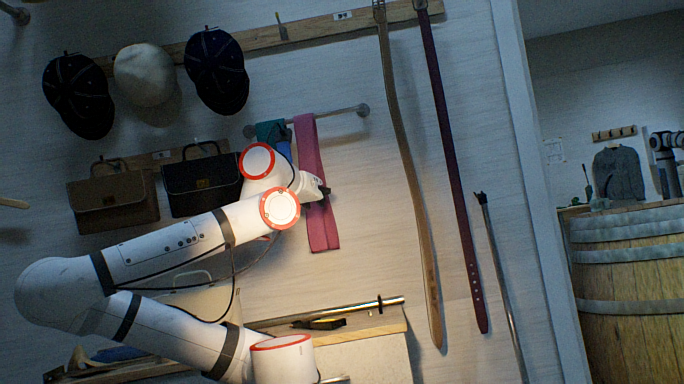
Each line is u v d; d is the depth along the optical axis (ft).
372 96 6.825
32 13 7.036
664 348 6.650
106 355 6.236
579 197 26.064
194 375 5.490
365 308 6.612
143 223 6.526
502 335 6.663
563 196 26.096
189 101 6.918
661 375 6.680
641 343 6.785
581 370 6.574
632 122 26.083
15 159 6.983
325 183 6.706
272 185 4.431
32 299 3.559
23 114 6.998
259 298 6.799
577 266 7.585
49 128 6.979
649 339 6.732
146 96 6.435
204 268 6.840
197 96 6.916
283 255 6.805
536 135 7.084
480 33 6.796
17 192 6.968
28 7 7.041
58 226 6.932
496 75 6.771
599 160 25.853
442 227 6.736
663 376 6.670
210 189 6.449
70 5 7.020
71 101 6.417
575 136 26.167
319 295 6.770
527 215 6.699
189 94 6.921
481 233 6.714
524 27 24.481
